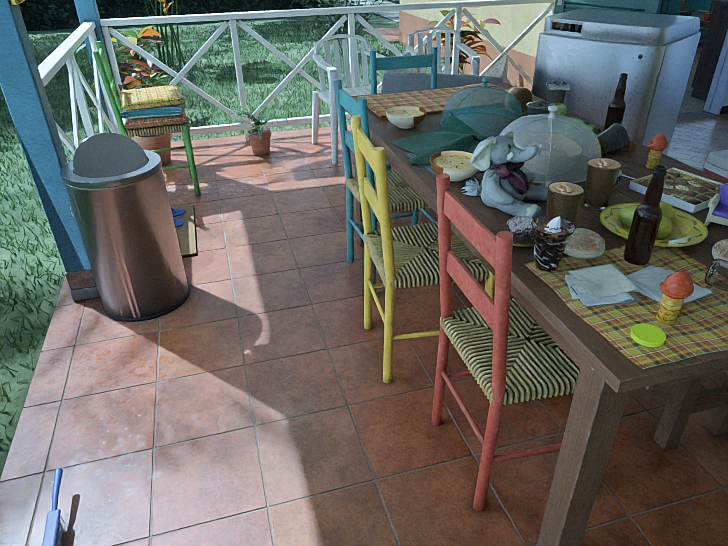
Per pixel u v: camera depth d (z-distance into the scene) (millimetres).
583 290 1222
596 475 1293
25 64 2063
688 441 1826
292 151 4284
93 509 1645
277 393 2045
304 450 1819
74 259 2486
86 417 1958
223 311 2492
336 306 2512
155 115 3302
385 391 2045
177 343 2303
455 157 1826
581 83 3326
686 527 1566
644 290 1219
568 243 1351
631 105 3201
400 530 1572
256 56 7574
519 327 1621
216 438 1868
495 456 1528
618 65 3151
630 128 3258
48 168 2266
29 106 2136
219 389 2068
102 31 3856
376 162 1625
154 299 2419
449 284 1599
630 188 1712
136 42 4937
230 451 1820
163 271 2398
